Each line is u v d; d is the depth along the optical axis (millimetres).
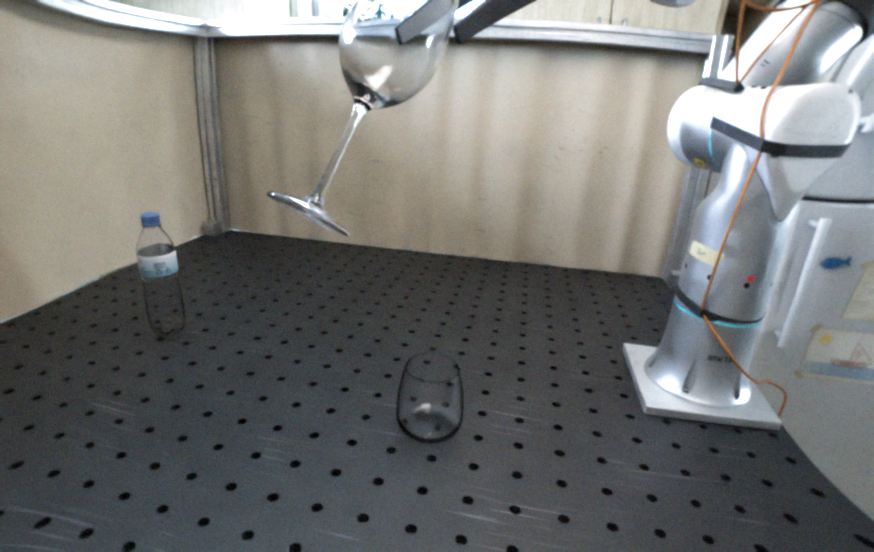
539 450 586
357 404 656
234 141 1356
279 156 1335
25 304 863
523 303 1024
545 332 890
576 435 616
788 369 1249
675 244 1138
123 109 1038
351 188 1329
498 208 1246
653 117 1094
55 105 875
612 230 1207
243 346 792
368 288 1056
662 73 1058
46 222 891
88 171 979
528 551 450
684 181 1109
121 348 764
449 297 1028
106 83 981
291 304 957
